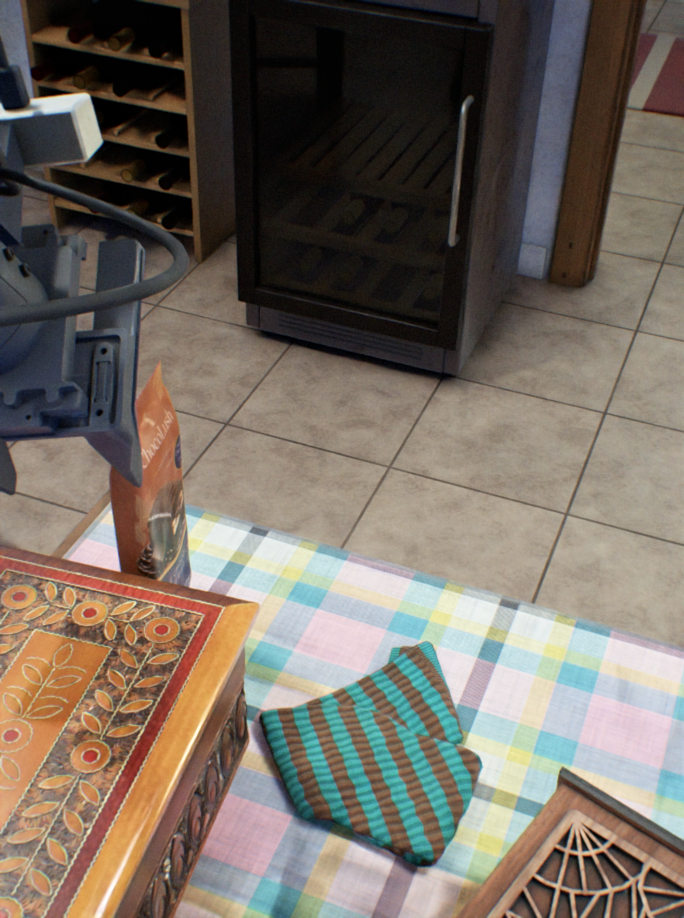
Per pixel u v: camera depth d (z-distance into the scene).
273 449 2.269
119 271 0.563
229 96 2.745
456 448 2.288
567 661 0.786
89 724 0.583
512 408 2.398
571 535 2.098
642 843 0.573
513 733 0.738
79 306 0.268
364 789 0.687
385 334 2.388
